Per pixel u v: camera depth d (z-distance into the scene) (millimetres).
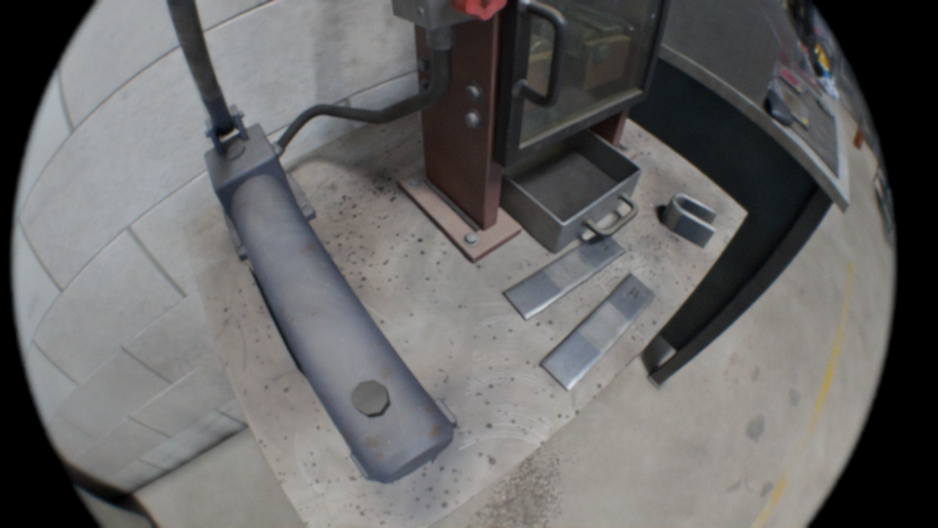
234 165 363
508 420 322
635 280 395
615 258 413
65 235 324
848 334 1057
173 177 442
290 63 456
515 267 415
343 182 495
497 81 279
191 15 165
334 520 267
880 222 1567
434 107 368
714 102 558
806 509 601
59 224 305
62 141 245
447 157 403
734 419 974
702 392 1049
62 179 277
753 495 784
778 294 1241
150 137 376
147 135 370
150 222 453
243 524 825
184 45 191
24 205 203
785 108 411
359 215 461
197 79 244
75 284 378
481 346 364
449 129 368
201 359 711
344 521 267
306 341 269
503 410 328
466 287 402
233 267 420
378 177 499
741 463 873
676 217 422
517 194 419
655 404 1046
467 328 375
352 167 512
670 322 972
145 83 320
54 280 332
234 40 375
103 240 396
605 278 404
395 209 465
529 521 873
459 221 436
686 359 911
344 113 391
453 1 194
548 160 500
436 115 374
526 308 379
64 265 342
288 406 328
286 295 289
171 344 624
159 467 828
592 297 391
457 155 383
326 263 318
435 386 342
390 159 519
